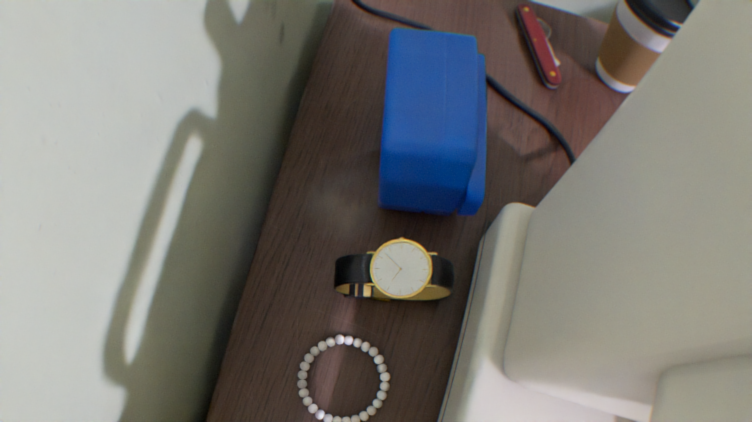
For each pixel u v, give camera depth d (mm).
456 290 329
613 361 130
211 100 257
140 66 182
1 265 147
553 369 180
